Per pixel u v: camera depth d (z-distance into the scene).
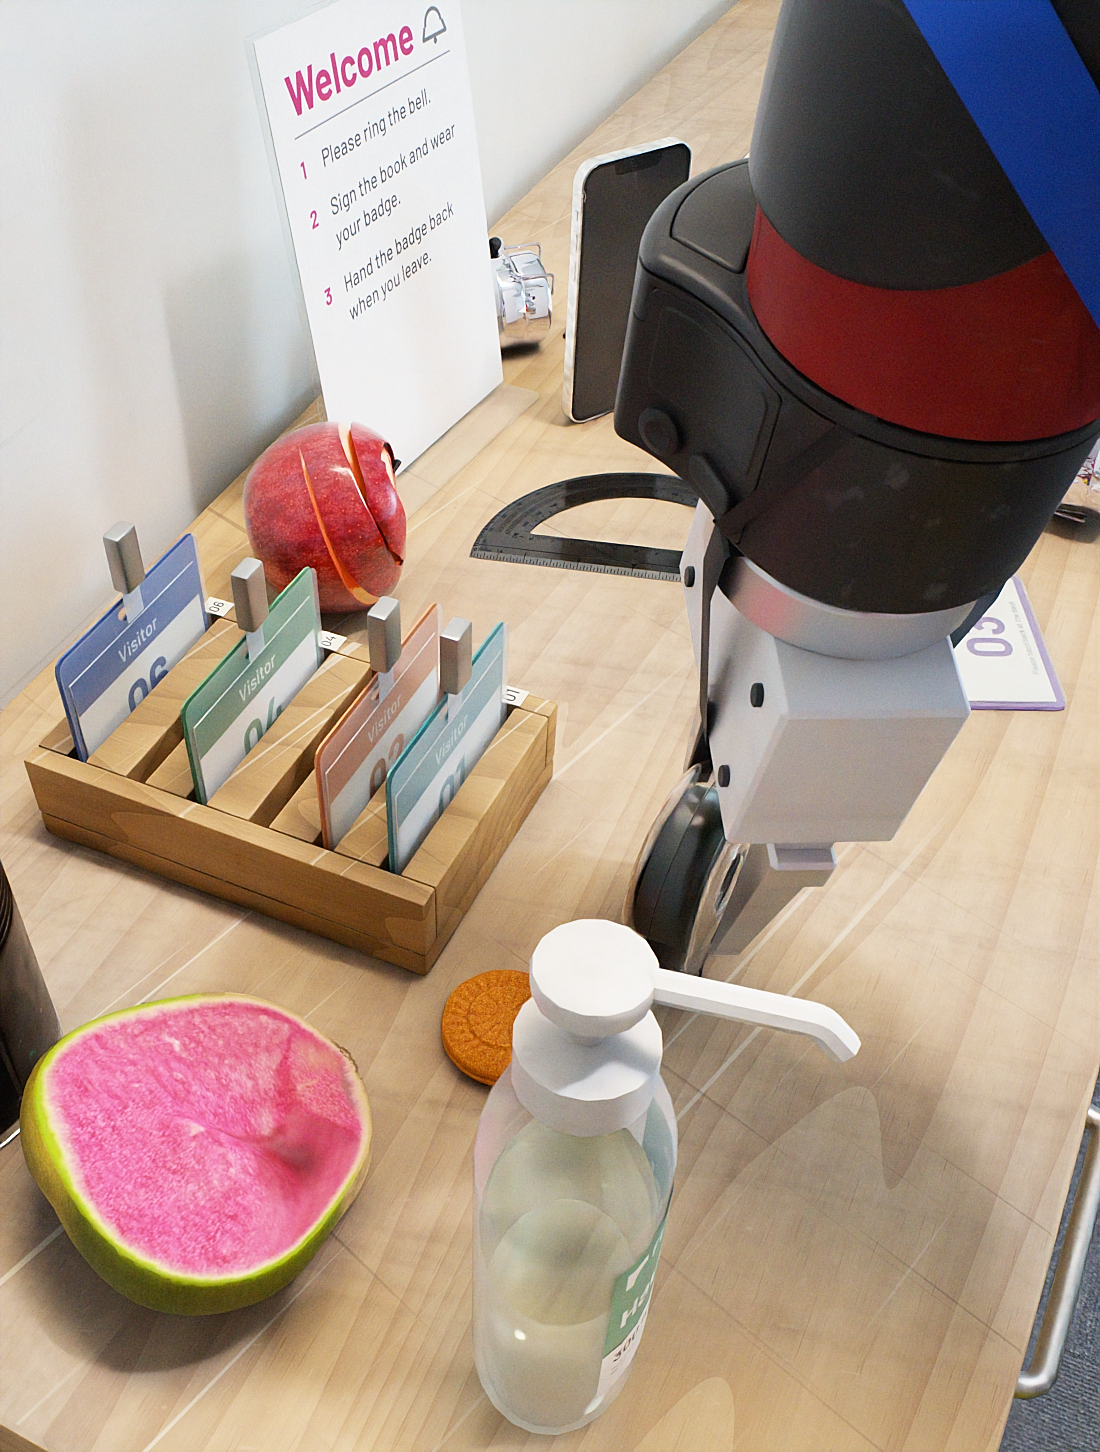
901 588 0.313
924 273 0.243
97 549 0.676
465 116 0.676
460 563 0.678
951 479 0.284
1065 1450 1.290
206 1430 0.413
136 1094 0.427
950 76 0.207
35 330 0.589
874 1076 0.478
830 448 0.289
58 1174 0.402
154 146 0.615
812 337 0.275
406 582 0.671
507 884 0.544
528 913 0.533
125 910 0.546
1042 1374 0.510
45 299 0.588
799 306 0.274
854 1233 0.442
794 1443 0.401
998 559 0.310
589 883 0.542
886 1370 0.413
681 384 0.321
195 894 0.549
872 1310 0.425
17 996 0.456
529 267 0.769
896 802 0.368
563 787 0.576
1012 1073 0.476
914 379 0.266
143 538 0.707
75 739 0.541
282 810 0.520
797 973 0.508
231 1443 0.410
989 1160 0.456
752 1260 0.438
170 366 0.680
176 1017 0.446
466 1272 0.440
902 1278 0.431
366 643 0.643
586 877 0.544
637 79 1.086
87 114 0.571
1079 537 0.665
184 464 0.717
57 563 0.653
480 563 0.677
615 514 0.696
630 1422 0.408
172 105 0.616
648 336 0.319
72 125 0.566
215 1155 0.414
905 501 0.291
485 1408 0.412
